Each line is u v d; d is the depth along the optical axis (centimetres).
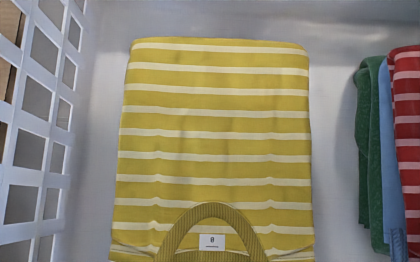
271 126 40.7
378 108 41.2
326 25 48.6
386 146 38.2
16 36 46.9
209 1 46.8
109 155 44.9
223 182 39.5
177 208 39.0
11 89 46.4
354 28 48.6
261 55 41.9
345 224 43.7
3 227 30.4
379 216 40.8
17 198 44.1
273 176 39.5
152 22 48.4
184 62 41.9
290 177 39.4
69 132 41.0
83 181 44.1
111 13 48.6
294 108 40.8
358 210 44.0
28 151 45.2
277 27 48.5
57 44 37.9
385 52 48.0
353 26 48.7
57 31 37.8
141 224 38.5
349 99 46.7
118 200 38.7
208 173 39.7
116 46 47.7
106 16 48.5
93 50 46.5
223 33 48.2
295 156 39.6
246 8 47.8
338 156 45.3
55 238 38.9
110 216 43.5
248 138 40.5
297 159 39.6
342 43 48.2
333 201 44.2
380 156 41.3
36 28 48.4
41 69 35.2
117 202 38.7
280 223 38.3
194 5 47.7
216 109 41.3
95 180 44.3
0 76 45.5
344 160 45.2
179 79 41.5
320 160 45.1
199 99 41.4
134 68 41.0
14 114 31.3
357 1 45.5
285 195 38.9
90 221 43.4
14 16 47.4
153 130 40.3
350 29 48.6
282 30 48.4
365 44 48.2
